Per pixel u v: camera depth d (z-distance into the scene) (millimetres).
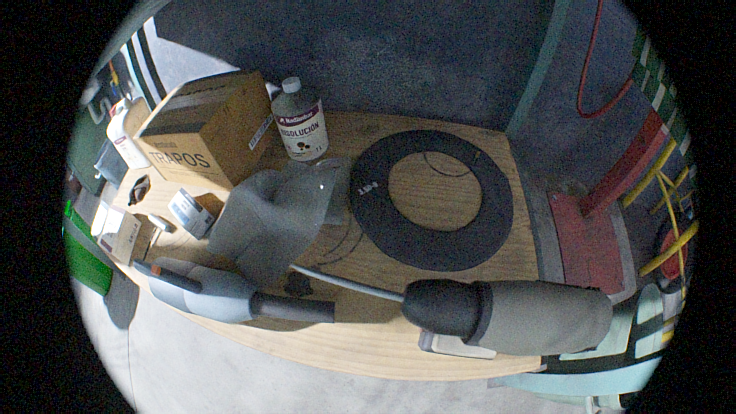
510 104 526
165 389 291
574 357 264
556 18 259
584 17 243
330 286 352
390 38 463
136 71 372
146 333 380
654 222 633
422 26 425
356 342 308
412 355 298
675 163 370
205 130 303
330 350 299
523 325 117
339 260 375
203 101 338
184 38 392
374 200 429
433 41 454
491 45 429
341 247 387
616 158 584
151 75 471
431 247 383
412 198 442
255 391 378
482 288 139
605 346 194
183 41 401
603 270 530
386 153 491
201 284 257
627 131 462
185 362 375
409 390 408
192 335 425
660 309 145
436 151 504
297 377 413
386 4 386
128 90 481
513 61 448
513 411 350
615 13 148
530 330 115
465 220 419
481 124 646
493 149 524
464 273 366
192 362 381
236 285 276
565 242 591
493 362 285
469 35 421
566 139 606
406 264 375
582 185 730
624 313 191
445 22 405
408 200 439
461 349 247
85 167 435
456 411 372
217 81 381
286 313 280
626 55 241
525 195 479
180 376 343
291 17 414
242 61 516
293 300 292
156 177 467
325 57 519
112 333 299
